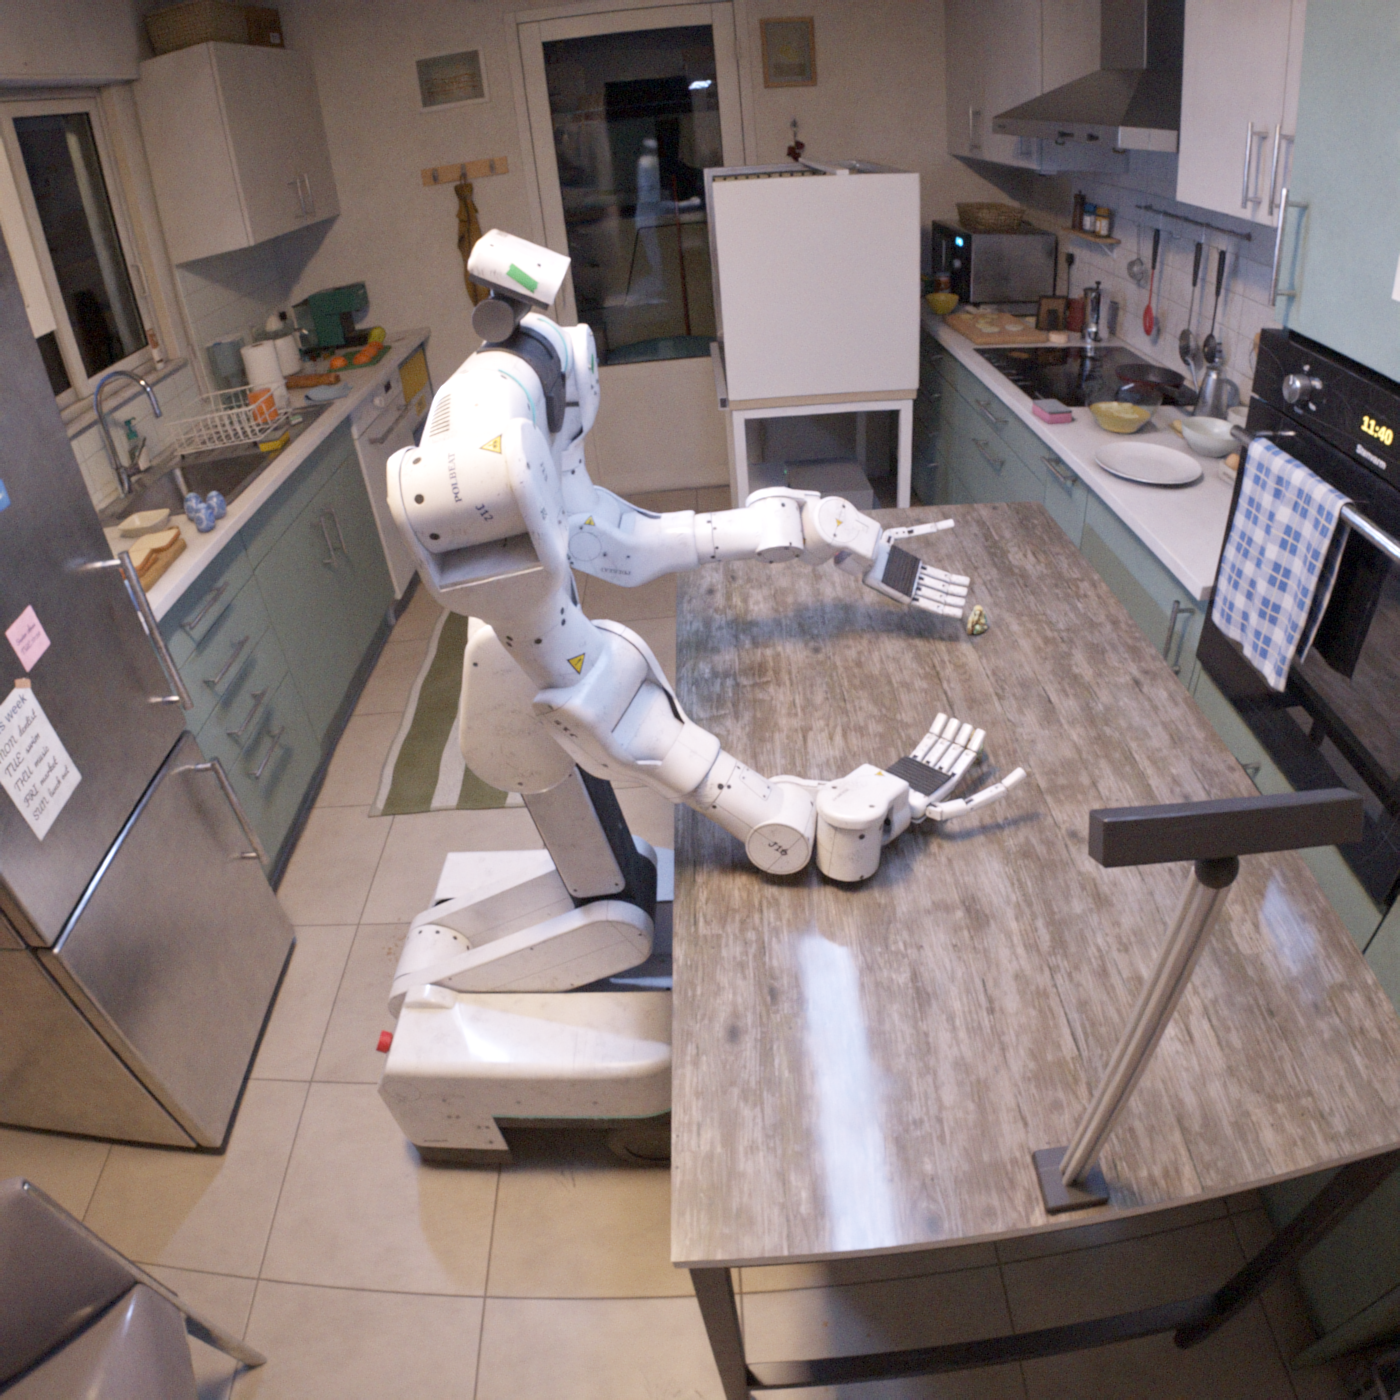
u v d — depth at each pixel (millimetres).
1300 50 1157
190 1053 1524
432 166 3266
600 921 1359
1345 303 947
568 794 1262
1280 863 989
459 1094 1386
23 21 1701
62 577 1303
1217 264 1963
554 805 1274
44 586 1256
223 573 2005
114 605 1449
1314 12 849
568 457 1249
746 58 3063
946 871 1051
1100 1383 1129
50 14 1795
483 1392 1215
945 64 3063
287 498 2368
